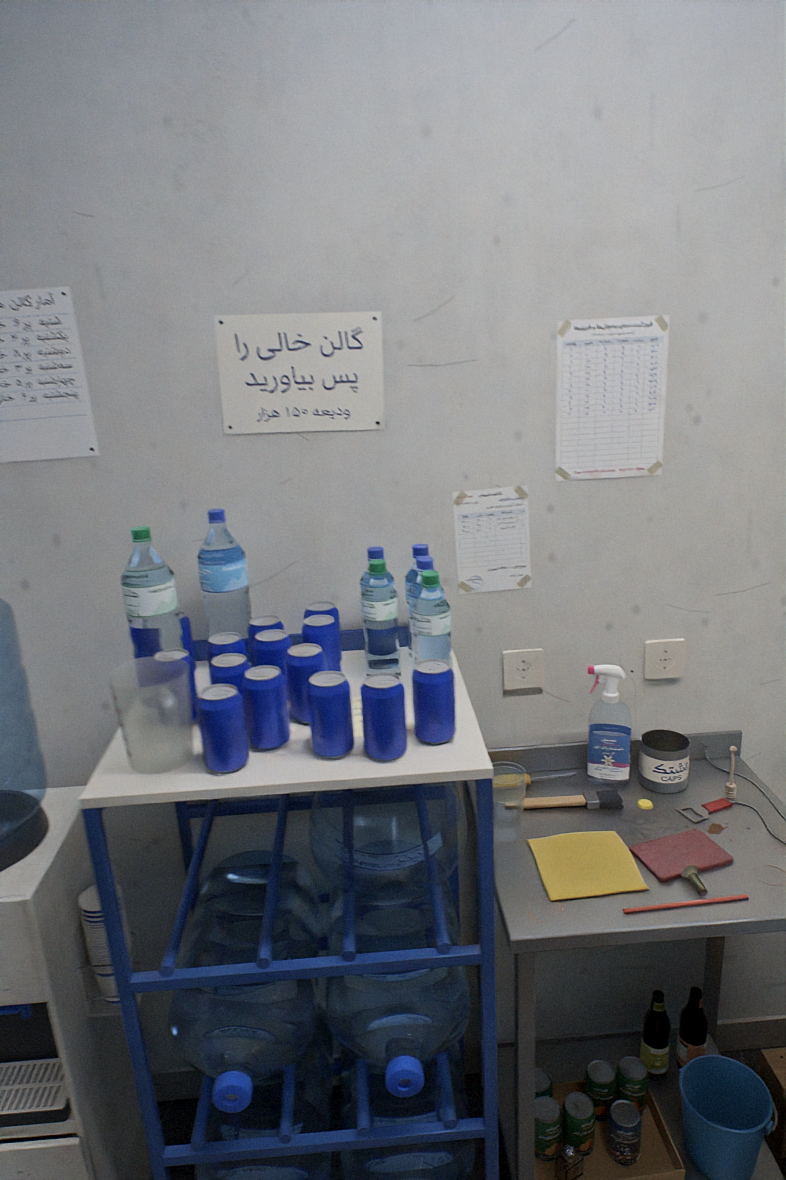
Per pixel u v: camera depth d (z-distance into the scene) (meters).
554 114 1.395
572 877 1.410
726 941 1.960
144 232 1.415
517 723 1.748
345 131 1.385
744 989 2.008
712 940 1.876
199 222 1.415
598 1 1.347
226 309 1.461
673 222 1.458
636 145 1.417
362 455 1.554
